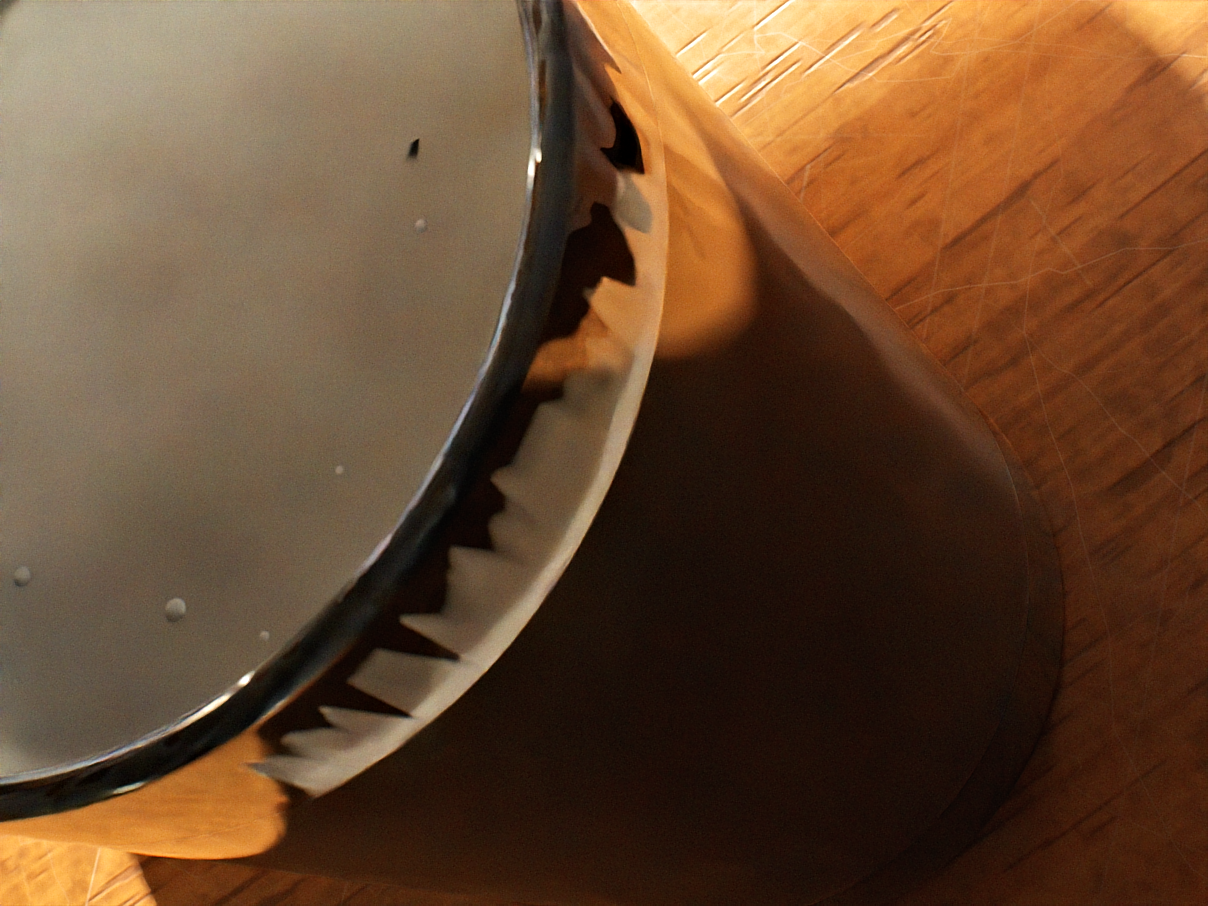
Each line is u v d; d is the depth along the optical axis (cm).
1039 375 24.3
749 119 27.0
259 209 15.3
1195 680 22.4
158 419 15.0
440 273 14.5
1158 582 22.9
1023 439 24.1
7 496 15.2
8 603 14.9
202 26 16.1
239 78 15.8
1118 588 23.1
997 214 25.2
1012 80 25.8
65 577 14.8
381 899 25.1
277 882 25.7
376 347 14.5
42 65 16.6
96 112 16.2
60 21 16.7
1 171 16.4
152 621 14.4
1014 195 25.2
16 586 14.9
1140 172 24.7
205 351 15.0
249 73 15.8
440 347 14.3
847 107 26.5
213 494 14.6
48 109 16.4
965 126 25.8
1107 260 24.5
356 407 14.4
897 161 26.0
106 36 16.4
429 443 14.1
